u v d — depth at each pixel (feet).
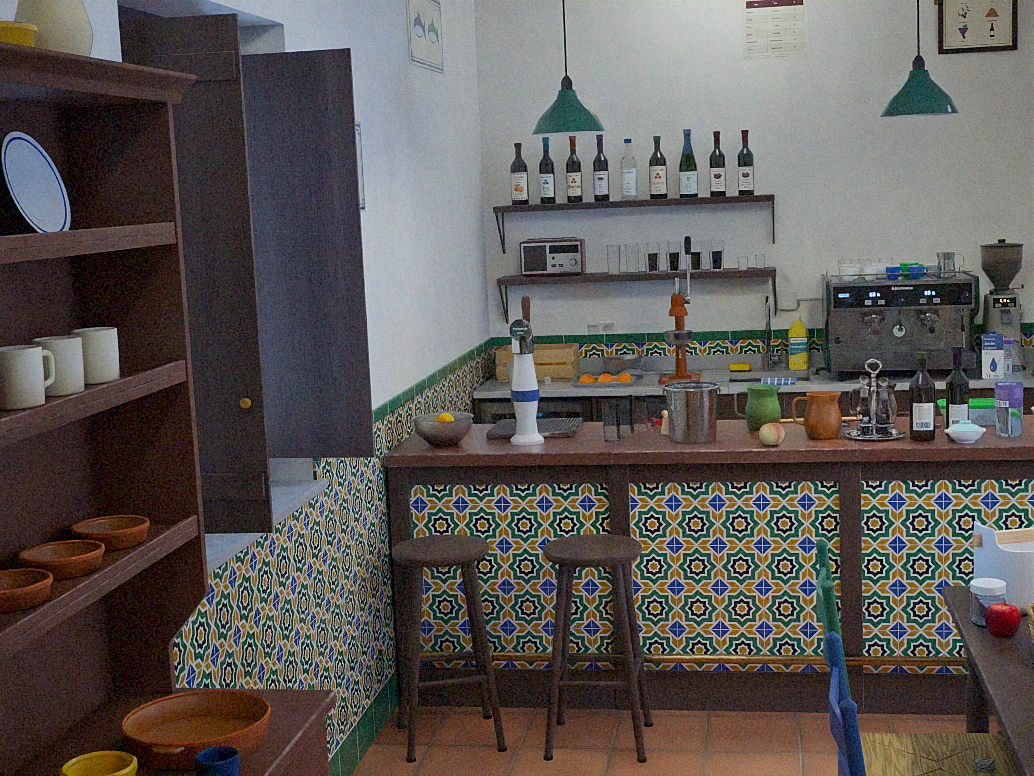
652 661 16.039
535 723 16.057
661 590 16.123
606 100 22.380
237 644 11.776
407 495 16.396
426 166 19.030
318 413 13.473
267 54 13.081
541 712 16.382
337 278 13.250
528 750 15.302
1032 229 21.617
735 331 22.499
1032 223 21.605
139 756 8.082
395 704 16.690
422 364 18.559
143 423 9.049
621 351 22.862
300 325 13.386
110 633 9.291
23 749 8.210
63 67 7.253
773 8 21.769
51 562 7.830
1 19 8.362
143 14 11.996
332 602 14.377
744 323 22.515
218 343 10.462
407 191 17.967
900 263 20.859
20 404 7.517
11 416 6.867
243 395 10.493
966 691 11.950
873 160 21.853
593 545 15.206
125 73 7.922
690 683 16.179
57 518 8.664
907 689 15.785
